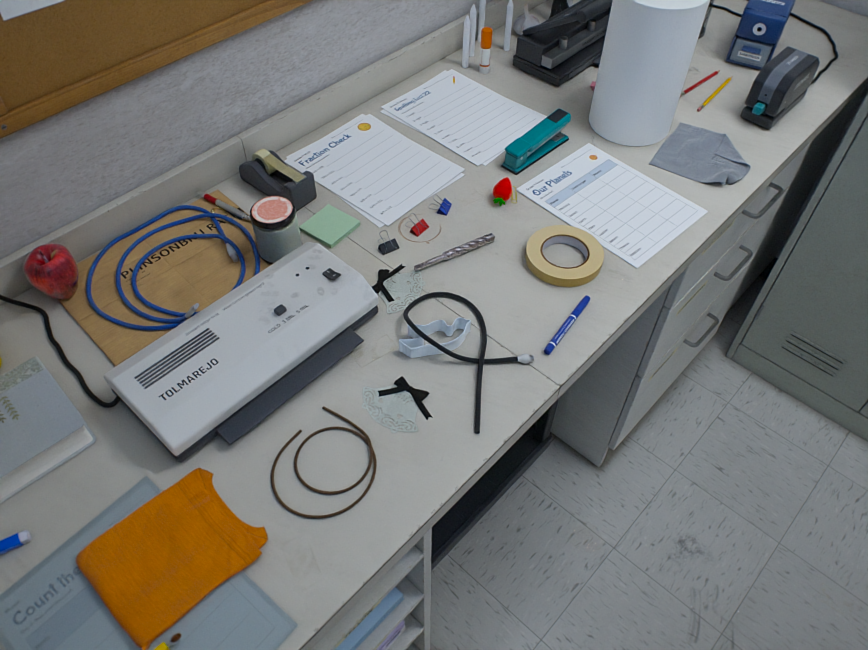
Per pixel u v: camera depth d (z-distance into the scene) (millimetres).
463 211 1270
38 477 920
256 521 886
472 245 1198
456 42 1614
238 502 902
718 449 1981
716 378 2140
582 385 1773
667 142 1409
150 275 1154
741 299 2351
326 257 1095
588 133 1428
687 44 1250
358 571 846
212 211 1245
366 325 1095
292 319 1013
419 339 1049
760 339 2061
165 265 1169
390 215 1258
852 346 1860
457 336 1083
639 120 1355
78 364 1042
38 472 920
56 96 1009
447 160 1362
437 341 1076
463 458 946
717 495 1890
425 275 1166
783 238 2247
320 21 1318
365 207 1271
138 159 1186
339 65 1414
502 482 1766
